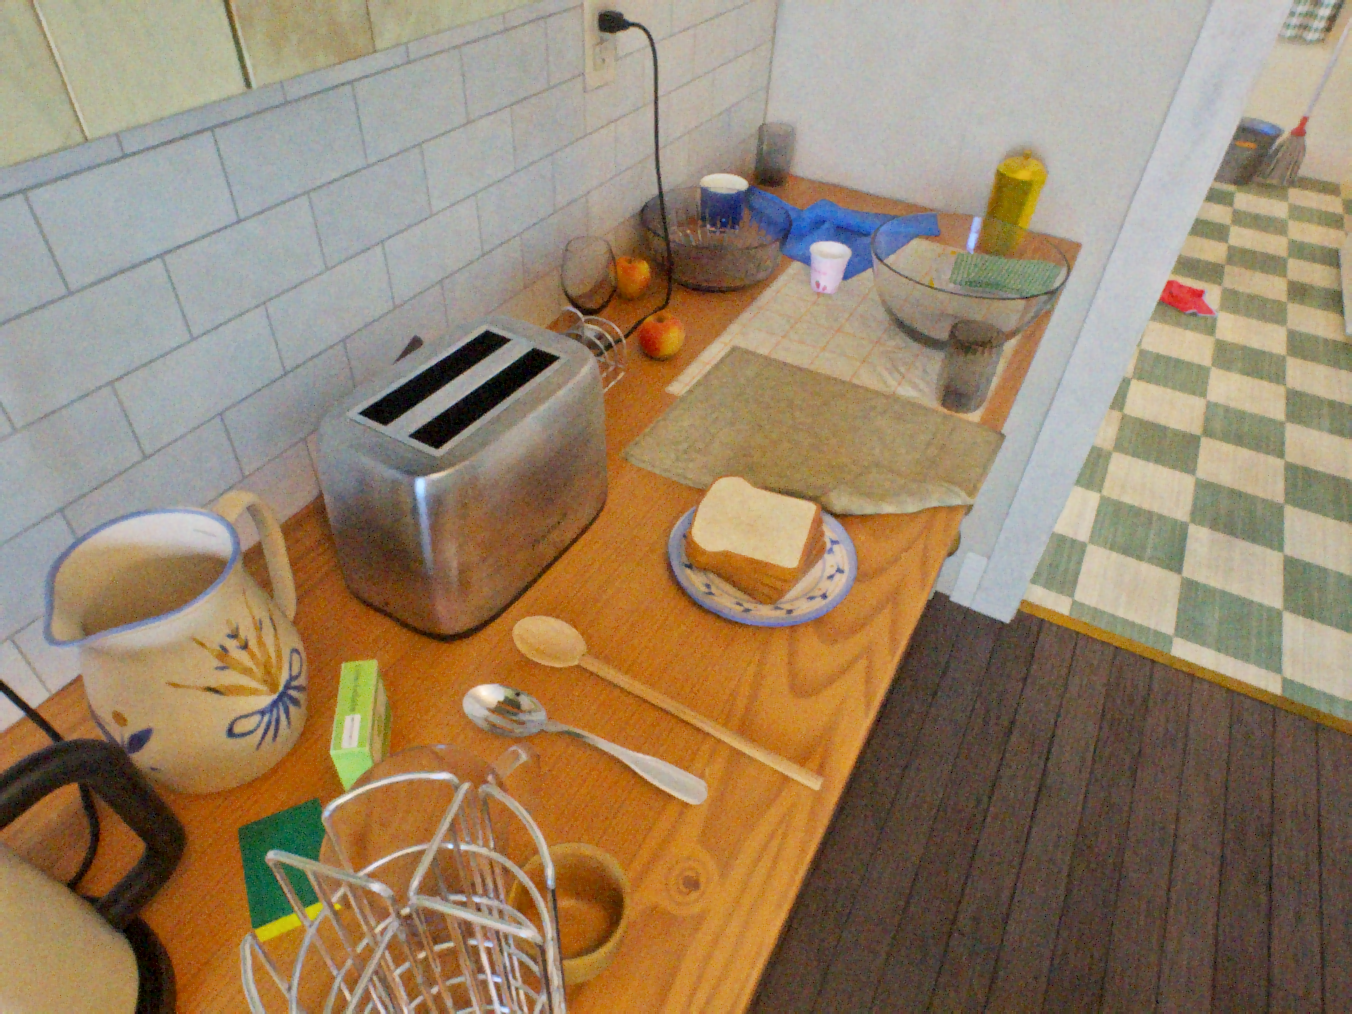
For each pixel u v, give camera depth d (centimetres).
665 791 68.5
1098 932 152.7
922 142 154.9
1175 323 319.5
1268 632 207.3
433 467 68.3
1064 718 186.3
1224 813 171.0
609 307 126.8
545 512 80.9
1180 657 200.4
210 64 33.5
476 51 91.1
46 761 46.3
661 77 126.0
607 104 116.1
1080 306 158.1
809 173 168.2
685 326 123.7
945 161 154.9
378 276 89.9
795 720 74.7
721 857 65.3
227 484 82.0
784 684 77.5
